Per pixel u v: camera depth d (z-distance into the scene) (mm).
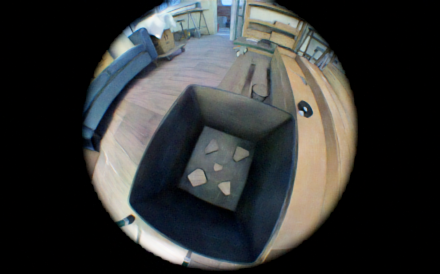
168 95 655
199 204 216
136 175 109
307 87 329
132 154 451
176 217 125
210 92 194
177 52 1139
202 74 759
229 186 264
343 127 168
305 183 160
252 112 199
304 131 224
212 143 325
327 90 262
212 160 309
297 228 107
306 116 239
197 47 1179
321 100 248
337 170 121
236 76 513
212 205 236
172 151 205
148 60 731
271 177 156
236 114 229
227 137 344
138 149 467
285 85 291
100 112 420
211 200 251
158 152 158
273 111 169
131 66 573
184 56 1011
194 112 257
